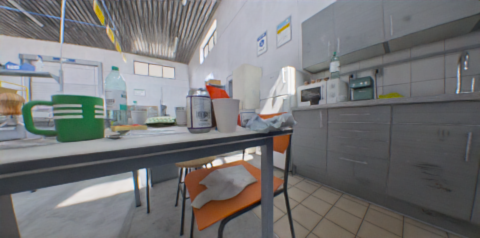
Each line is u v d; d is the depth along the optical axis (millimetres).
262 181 453
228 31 3936
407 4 853
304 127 1410
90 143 198
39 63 1379
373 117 925
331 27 1314
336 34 1282
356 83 1088
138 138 249
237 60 3569
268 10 2474
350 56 1278
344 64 1485
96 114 242
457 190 618
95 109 240
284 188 571
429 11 771
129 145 180
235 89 2791
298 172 1572
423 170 728
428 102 728
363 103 942
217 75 4843
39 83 5239
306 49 1570
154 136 276
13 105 182
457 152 618
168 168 1489
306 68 1623
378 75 1230
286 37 2163
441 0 720
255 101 2677
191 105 301
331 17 1304
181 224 775
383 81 1227
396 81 1149
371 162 947
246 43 3165
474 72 788
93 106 236
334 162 1171
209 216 388
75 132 214
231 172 716
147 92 5812
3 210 136
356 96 1181
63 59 5605
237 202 447
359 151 1009
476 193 566
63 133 205
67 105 204
